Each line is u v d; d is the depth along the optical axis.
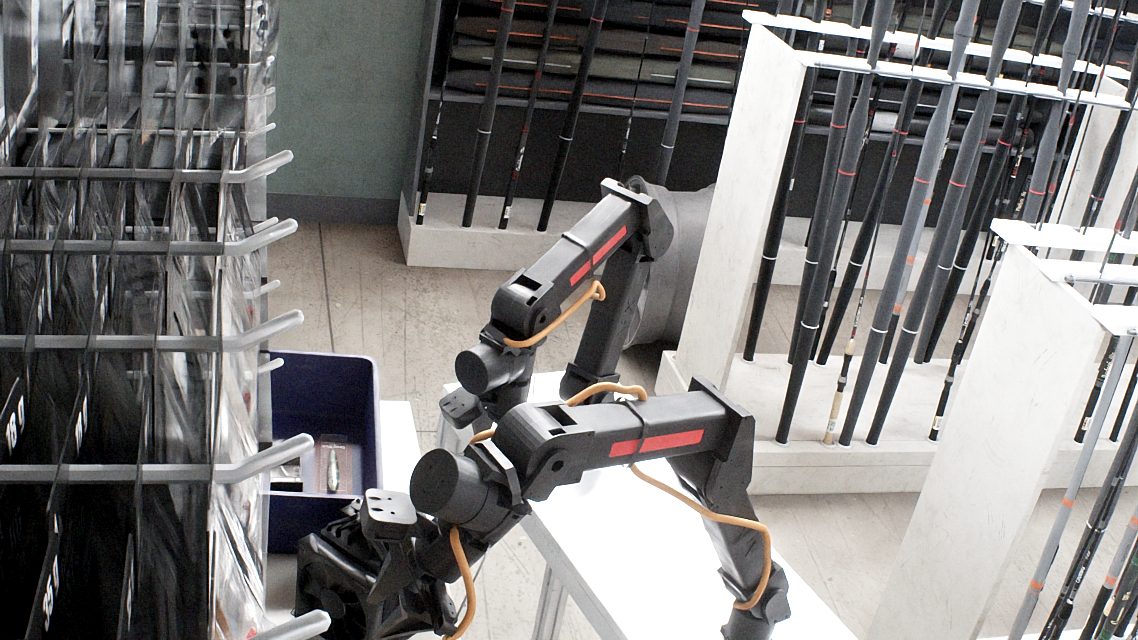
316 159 4.493
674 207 3.873
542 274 1.642
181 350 0.313
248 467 0.267
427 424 3.515
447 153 4.590
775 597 1.481
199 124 0.981
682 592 1.642
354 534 1.451
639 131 4.728
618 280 1.790
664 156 4.451
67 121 0.950
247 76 0.541
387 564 1.222
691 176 4.876
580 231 1.686
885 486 3.579
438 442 2.058
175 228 0.387
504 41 4.108
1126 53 4.819
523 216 4.596
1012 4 3.011
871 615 3.065
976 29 4.600
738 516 1.373
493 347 1.616
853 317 4.657
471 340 3.997
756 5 4.335
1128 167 3.473
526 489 1.131
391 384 3.673
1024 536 3.498
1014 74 4.874
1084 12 3.069
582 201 4.819
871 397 3.790
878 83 4.536
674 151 4.804
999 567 2.132
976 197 5.245
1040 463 2.036
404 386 3.676
